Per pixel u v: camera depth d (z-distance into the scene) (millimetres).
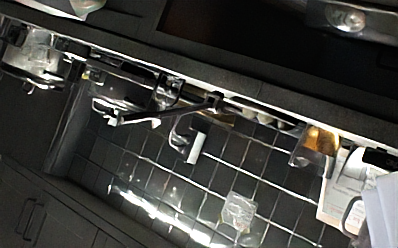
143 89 3127
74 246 2957
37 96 4135
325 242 2555
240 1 2541
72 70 3464
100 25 2606
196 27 2473
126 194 3354
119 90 3092
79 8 691
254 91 1983
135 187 3323
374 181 2362
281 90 1918
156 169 3257
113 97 3093
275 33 2647
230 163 2962
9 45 3241
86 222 2930
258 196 2819
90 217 2924
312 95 1872
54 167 3824
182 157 3096
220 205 2941
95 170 3558
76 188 3546
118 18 2541
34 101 4143
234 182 2921
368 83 2594
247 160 2904
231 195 2911
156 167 3260
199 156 3093
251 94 1988
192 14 2454
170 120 3276
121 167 3427
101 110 3510
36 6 2455
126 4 2543
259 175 2842
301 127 2106
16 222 3295
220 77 2087
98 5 692
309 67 2762
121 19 2527
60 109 3922
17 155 4124
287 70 1951
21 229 3239
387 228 97
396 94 2502
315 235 2592
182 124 3216
